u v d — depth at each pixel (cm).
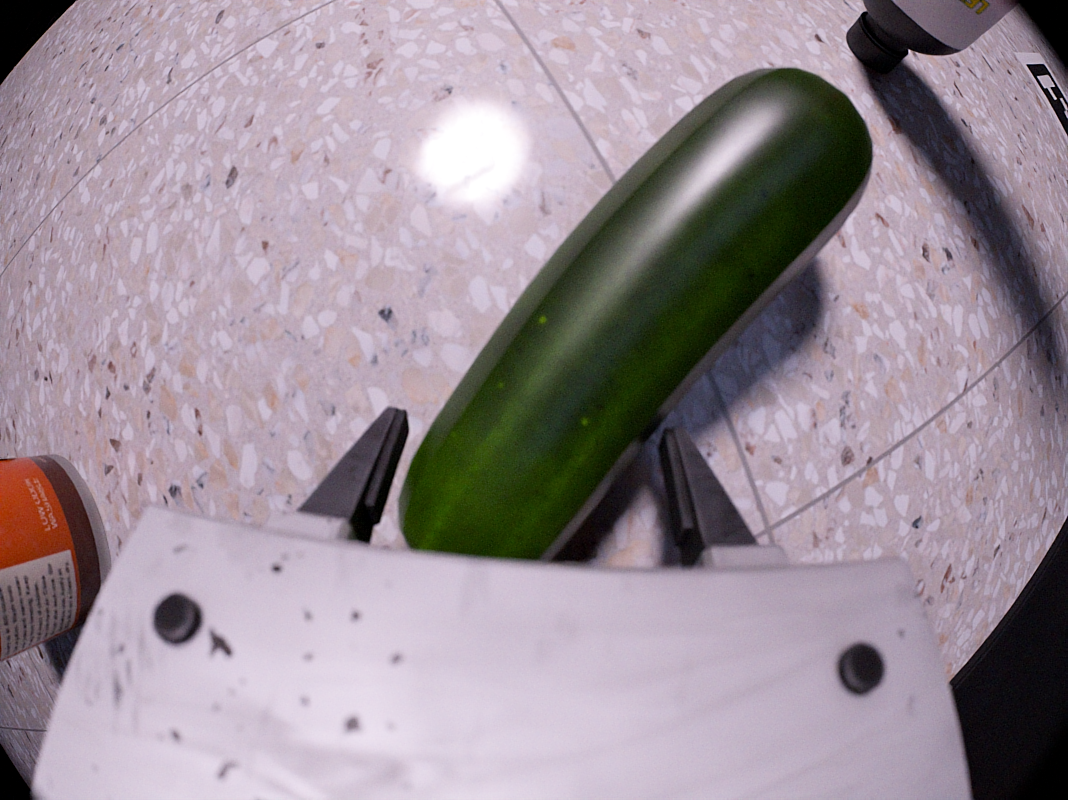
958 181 12.7
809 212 7.9
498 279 12.8
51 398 13.0
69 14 13.6
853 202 8.3
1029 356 12.5
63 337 13.1
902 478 12.6
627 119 12.9
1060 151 12.6
